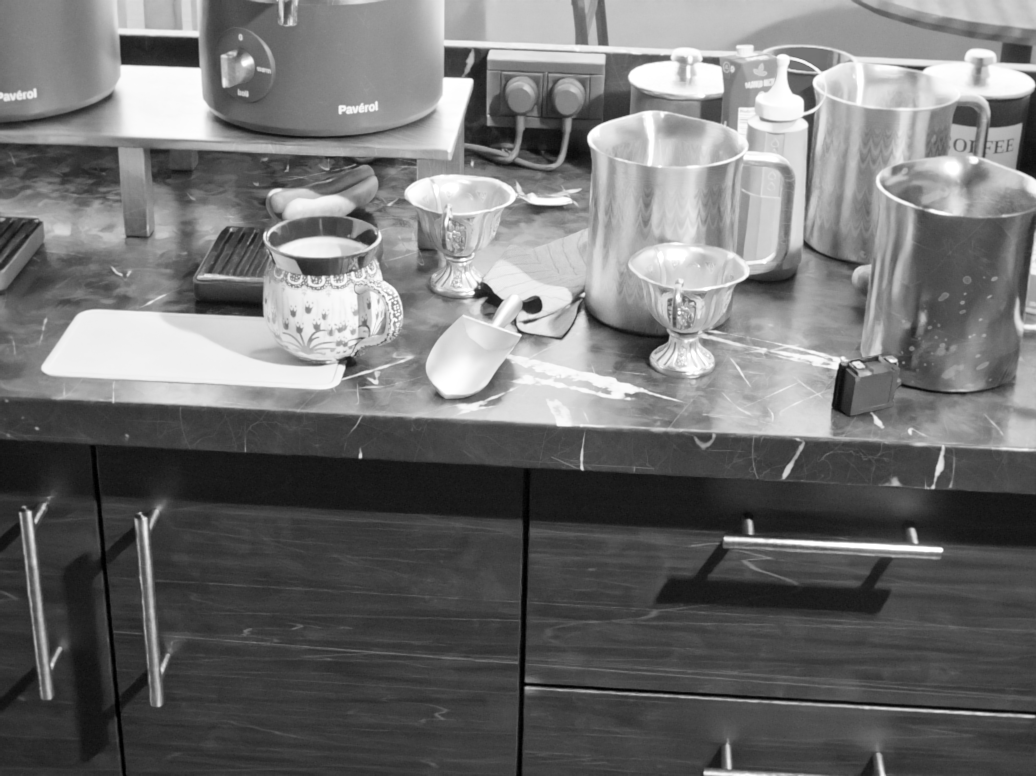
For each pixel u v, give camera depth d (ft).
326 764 5.296
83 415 4.695
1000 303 4.711
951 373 4.774
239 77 5.400
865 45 16.199
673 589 4.952
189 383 4.775
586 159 6.383
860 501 4.794
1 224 5.531
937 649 4.977
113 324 5.082
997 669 4.992
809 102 5.884
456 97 5.900
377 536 4.945
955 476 4.595
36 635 4.994
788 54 6.092
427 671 5.127
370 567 4.990
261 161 6.301
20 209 5.859
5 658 5.213
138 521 4.809
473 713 5.179
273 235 4.843
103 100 5.808
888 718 5.088
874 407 4.700
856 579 4.898
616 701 5.127
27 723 5.310
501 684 5.129
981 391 4.827
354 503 4.905
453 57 6.322
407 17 5.437
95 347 4.949
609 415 4.661
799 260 5.454
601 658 5.067
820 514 4.819
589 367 4.907
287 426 4.667
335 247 4.957
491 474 4.836
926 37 16.128
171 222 5.781
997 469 4.578
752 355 4.994
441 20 5.640
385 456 4.685
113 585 5.076
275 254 4.717
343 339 4.781
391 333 4.722
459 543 4.936
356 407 4.673
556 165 6.248
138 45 6.382
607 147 5.175
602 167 4.969
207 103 5.645
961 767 5.144
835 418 4.671
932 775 5.163
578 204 5.991
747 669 5.049
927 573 4.875
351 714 5.211
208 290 5.205
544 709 5.156
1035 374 4.925
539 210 5.935
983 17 10.688
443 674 5.128
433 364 4.787
